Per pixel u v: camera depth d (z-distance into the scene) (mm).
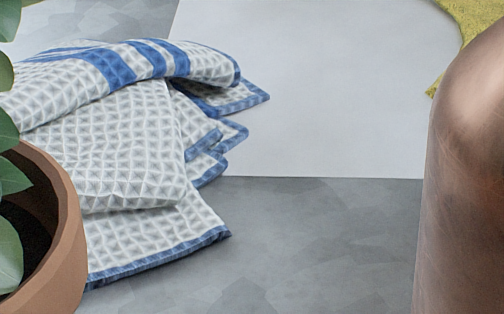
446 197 342
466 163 328
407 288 434
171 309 430
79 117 483
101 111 486
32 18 643
